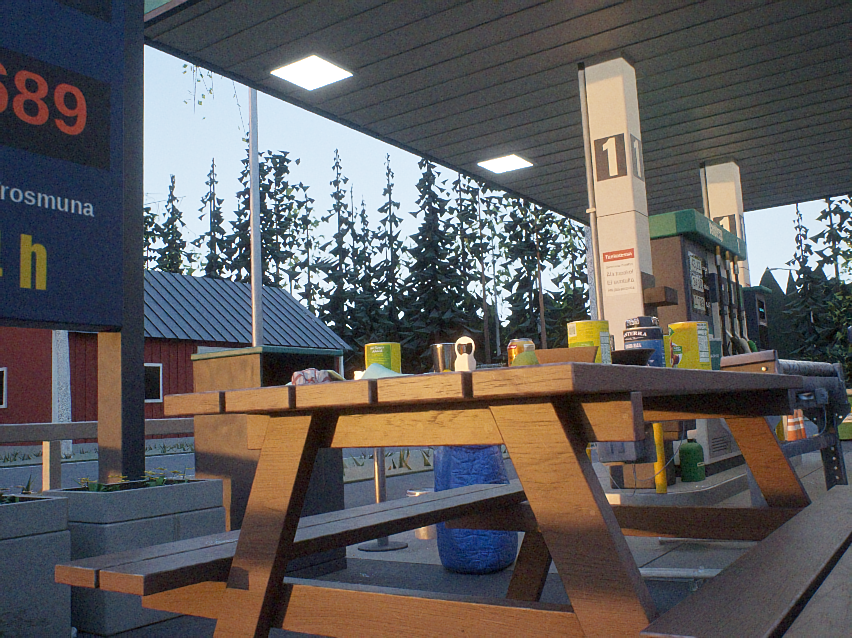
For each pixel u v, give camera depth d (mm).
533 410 1085
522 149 7580
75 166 3319
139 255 3562
